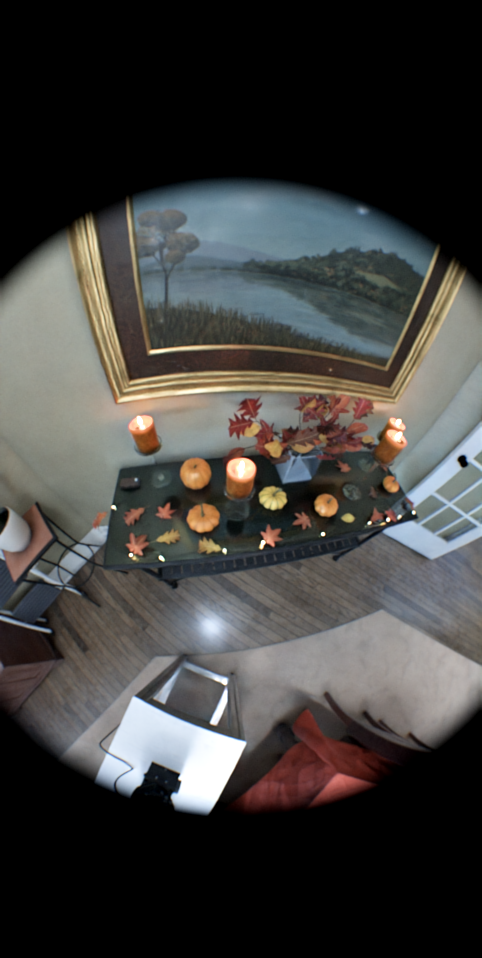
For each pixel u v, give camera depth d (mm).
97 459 728
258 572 1308
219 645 1027
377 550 1424
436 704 649
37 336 290
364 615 1136
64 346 347
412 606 1146
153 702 374
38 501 756
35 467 658
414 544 1373
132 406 575
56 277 198
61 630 921
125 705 730
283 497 694
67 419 537
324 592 1238
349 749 364
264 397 642
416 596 1189
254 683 895
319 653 1000
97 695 731
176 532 639
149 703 358
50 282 200
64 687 702
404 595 1202
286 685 888
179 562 596
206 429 724
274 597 1215
